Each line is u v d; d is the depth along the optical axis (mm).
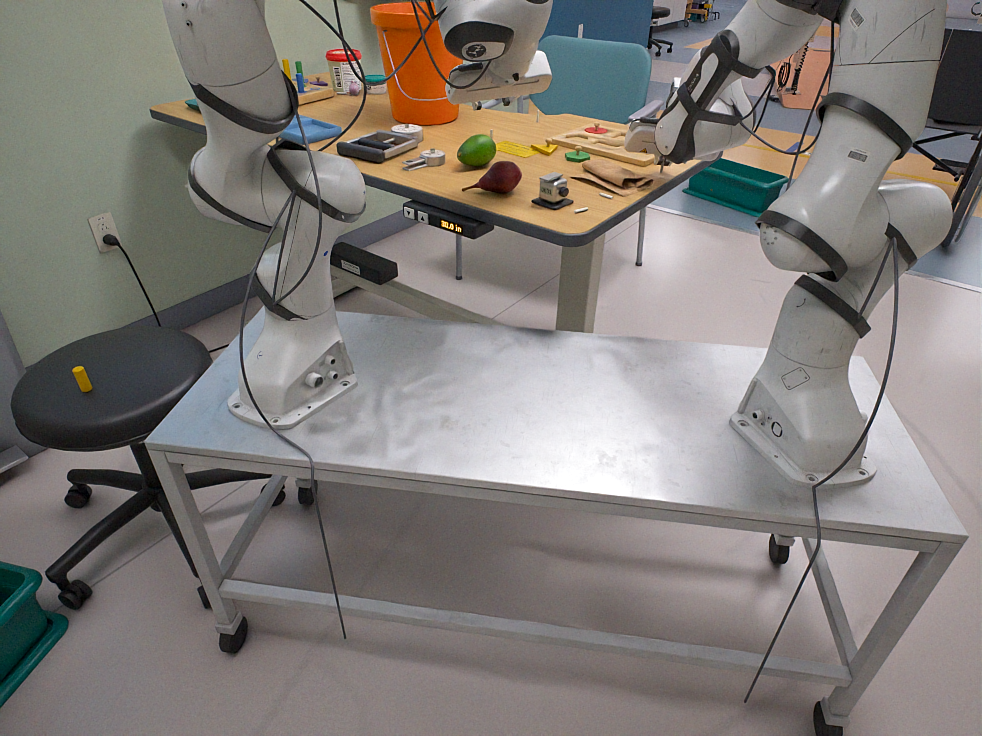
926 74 717
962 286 2620
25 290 1851
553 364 1148
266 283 966
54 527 1551
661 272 2704
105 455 1758
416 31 1581
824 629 1347
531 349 1187
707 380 1112
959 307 2482
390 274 2135
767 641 1323
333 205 883
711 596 1410
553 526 1568
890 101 726
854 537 867
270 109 785
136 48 1855
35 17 1642
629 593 1414
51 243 1861
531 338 1218
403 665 1273
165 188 2069
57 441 1163
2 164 1699
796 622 1360
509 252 2852
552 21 5354
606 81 2385
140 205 2025
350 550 1503
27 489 1652
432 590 1416
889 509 872
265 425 996
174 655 1286
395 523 1571
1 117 1661
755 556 1500
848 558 1498
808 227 768
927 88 726
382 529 1555
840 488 903
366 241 2877
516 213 1231
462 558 1487
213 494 1644
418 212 1321
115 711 1194
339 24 822
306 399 1033
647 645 1097
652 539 1538
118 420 1173
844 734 1173
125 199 1982
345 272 2246
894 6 696
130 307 2119
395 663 1276
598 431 999
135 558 1478
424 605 1385
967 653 1305
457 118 1810
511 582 1435
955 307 2482
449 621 1131
